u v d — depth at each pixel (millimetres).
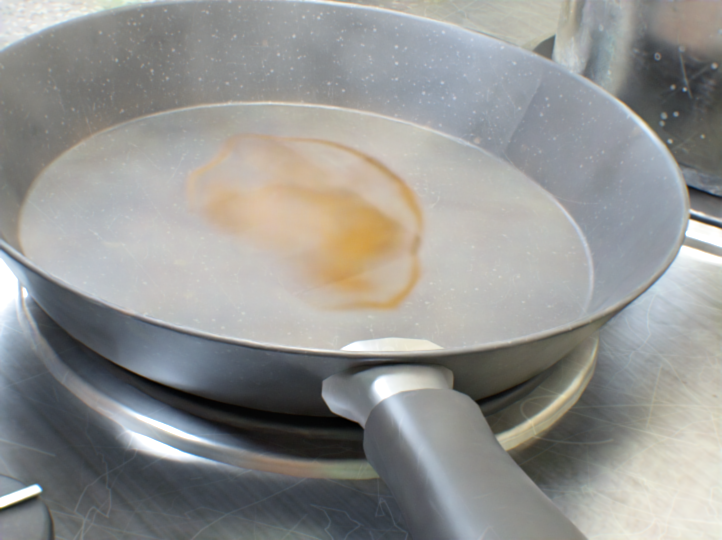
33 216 414
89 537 329
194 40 482
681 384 404
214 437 356
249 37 488
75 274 392
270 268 405
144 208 425
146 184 436
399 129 484
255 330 380
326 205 436
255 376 338
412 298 401
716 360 415
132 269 397
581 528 349
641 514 356
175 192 434
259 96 489
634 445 379
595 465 370
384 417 304
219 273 400
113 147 453
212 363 337
